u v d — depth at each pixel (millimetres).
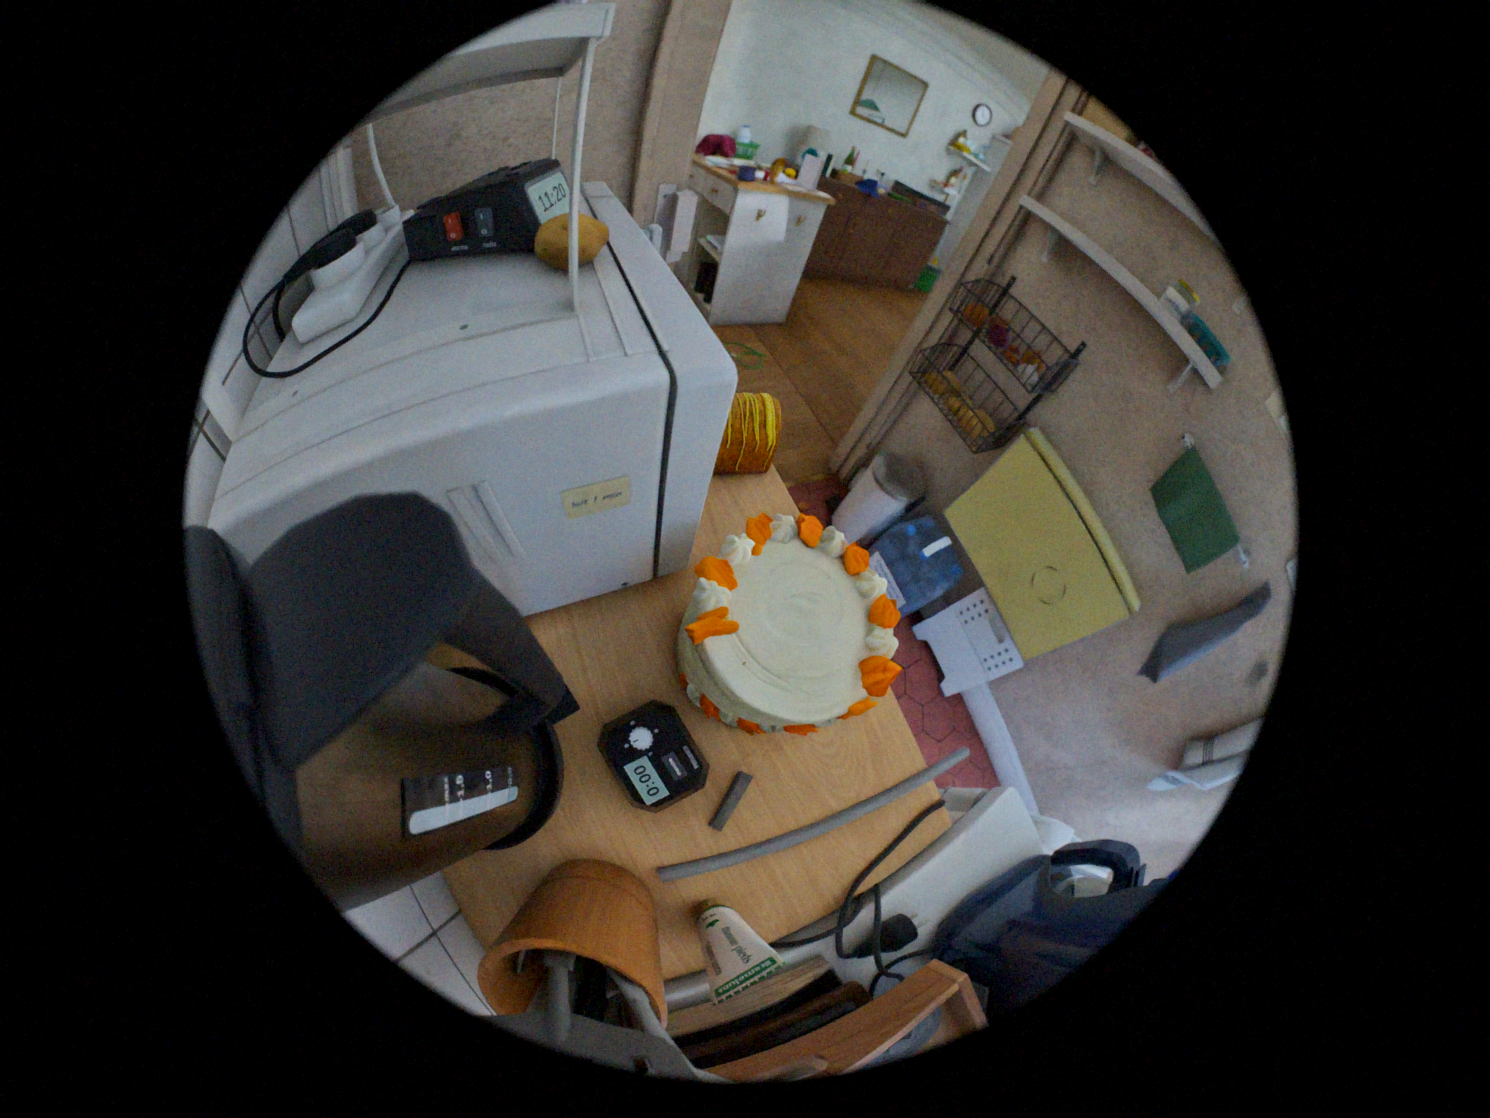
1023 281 711
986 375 930
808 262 2524
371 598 55
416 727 109
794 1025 124
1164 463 522
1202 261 250
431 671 165
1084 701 795
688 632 246
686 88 280
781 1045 99
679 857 260
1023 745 1016
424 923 119
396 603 58
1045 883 196
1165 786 439
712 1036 117
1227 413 334
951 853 275
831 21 944
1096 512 725
